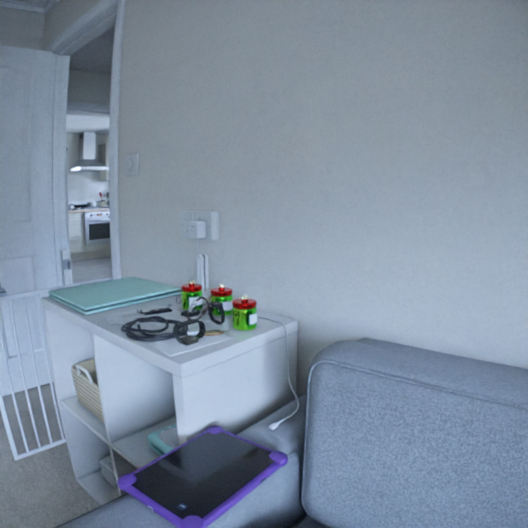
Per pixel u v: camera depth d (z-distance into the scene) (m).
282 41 1.002
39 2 1.936
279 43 1.009
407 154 0.845
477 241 0.774
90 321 1.019
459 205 0.789
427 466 0.549
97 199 7.574
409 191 0.856
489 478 0.489
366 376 0.622
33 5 1.940
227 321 1.052
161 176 1.394
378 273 0.931
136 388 1.137
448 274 0.824
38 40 2.051
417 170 0.836
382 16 0.817
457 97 0.751
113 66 1.507
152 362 0.836
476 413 0.505
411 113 0.822
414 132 0.826
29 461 1.455
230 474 0.661
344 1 0.868
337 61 0.913
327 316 1.036
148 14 1.354
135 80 1.441
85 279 5.298
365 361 0.639
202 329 0.919
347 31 0.880
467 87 0.733
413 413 0.560
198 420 0.823
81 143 7.000
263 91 1.066
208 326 1.009
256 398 0.969
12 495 1.224
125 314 1.070
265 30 1.030
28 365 2.091
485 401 0.506
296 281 1.084
